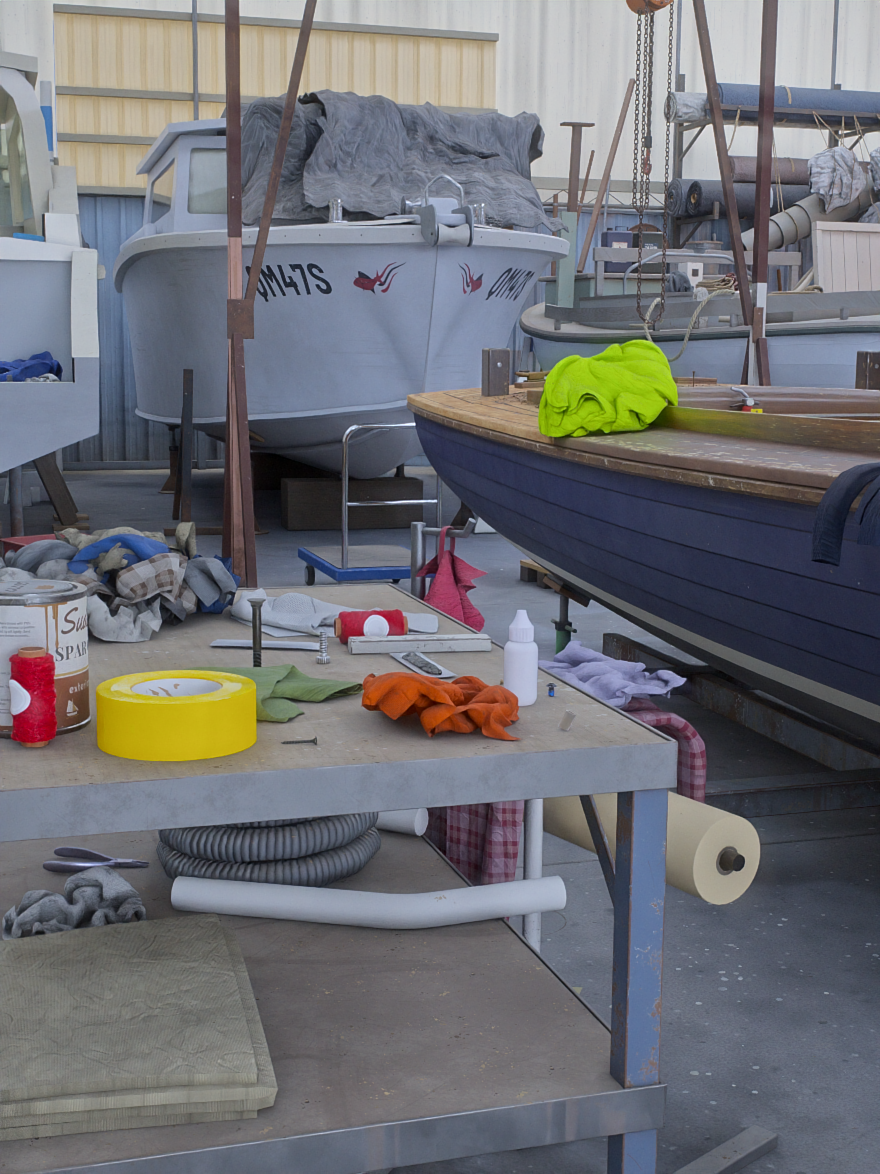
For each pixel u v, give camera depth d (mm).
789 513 2413
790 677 2748
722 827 1955
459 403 4642
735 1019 2623
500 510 4180
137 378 11399
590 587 3725
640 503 2942
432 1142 1391
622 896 1432
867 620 2298
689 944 2947
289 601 2029
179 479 9248
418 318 7522
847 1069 2446
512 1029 1569
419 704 1420
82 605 1425
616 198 14268
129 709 1329
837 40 14669
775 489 2403
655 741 1409
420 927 1824
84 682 1436
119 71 12817
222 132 9359
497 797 1358
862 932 3014
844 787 3431
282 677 1585
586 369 3299
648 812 1409
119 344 13158
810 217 13283
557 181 13874
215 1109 1373
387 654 1786
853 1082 2403
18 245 5623
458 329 7827
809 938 2982
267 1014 1599
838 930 3023
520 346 14181
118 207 12984
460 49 13599
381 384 7837
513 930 1829
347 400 7980
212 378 8908
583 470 3231
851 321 8678
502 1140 1411
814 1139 2231
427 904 1819
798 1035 2565
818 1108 2321
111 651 1789
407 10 13452
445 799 1344
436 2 13515
